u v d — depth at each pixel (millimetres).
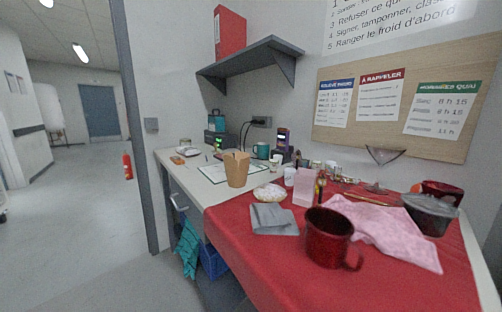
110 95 5605
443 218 334
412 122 519
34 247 1344
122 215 1767
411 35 506
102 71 5295
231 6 1184
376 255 312
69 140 5068
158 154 1011
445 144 472
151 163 1161
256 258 301
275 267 285
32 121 2847
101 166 3285
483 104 415
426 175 522
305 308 224
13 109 2388
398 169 574
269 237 353
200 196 520
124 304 958
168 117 1184
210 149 1161
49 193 2208
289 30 838
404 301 236
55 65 4628
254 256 305
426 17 475
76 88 4976
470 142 438
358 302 234
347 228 298
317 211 339
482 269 287
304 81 811
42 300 973
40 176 2759
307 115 823
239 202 488
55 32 2800
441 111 469
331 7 667
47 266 1184
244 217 418
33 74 4403
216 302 781
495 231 413
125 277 1113
